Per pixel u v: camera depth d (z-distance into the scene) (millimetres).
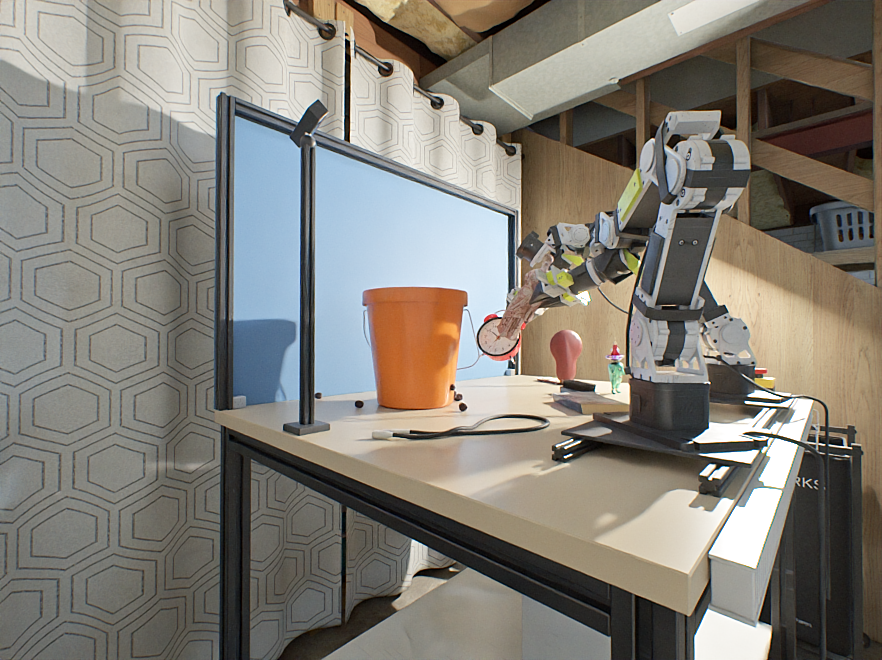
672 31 1377
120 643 1009
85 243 1001
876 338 1451
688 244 565
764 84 2438
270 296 1043
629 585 317
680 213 580
